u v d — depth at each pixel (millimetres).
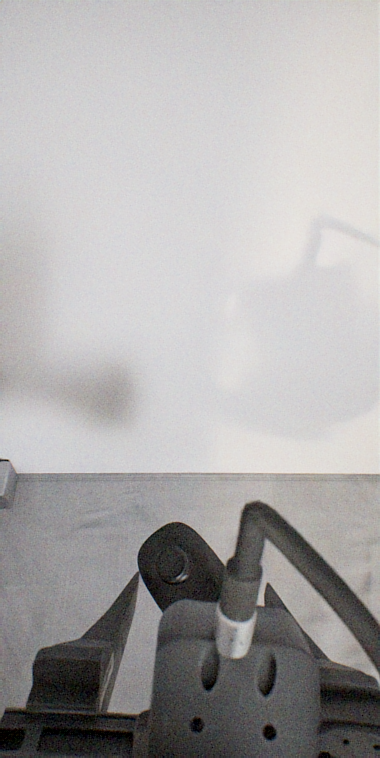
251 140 217
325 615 442
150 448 462
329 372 366
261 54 190
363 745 200
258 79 196
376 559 473
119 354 341
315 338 332
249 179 232
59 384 369
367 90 202
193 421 422
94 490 495
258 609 157
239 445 463
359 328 325
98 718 209
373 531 489
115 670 247
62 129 211
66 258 269
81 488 495
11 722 206
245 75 195
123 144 217
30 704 205
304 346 339
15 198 237
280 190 237
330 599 113
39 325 313
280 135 215
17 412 401
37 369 353
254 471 513
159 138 215
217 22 181
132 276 281
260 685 137
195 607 153
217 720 135
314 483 515
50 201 239
